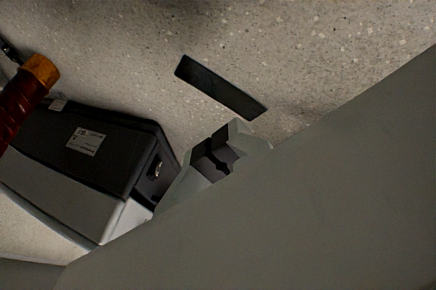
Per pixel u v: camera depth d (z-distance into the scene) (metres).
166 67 0.166
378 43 0.092
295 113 0.162
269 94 0.155
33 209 0.207
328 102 0.140
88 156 0.234
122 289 0.051
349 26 0.092
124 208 0.215
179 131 0.253
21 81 0.185
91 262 0.076
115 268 0.061
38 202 0.210
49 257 0.440
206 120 0.214
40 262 0.415
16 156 0.246
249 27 0.114
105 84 0.216
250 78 0.148
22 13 0.149
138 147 0.234
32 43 0.187
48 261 0.439
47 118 0.273
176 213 0.058
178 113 0.220
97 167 0.226
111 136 0.245
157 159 0.253
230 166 0.095
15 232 0.343
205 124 0.221
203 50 0.140
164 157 0.278
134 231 0.069
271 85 0.147
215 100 0.182
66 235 0.191
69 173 0.226
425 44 0.079
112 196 0.212
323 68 0.120
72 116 0.268
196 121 0.221
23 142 0.256
